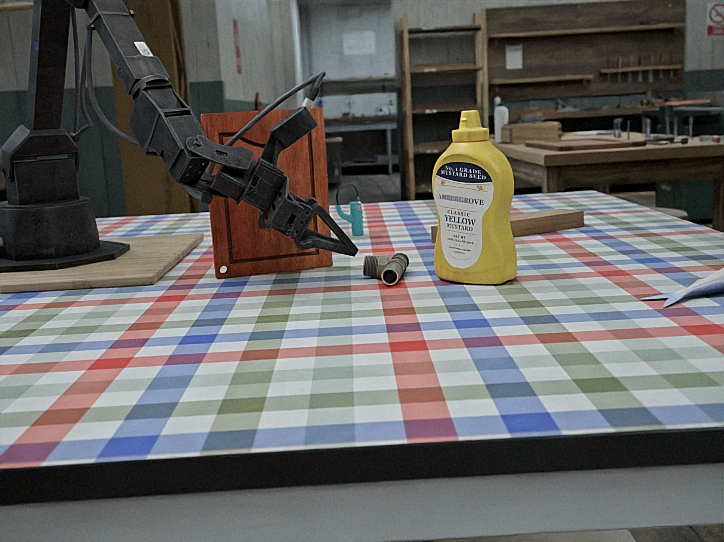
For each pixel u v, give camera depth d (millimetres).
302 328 803
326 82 13336
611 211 1490
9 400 641
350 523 537
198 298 962
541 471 522
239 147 960
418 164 9170
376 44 13286
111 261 1174
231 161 942
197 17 4735
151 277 1050
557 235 1264
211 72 4793
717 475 535
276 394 619
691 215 6426
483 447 518
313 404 594
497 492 535
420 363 674
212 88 4809
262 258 1085
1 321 902
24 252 1165
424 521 537
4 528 533
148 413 595
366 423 553
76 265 1149
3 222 1172
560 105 9110
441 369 656
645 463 522
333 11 13170
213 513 534
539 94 9062
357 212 1357
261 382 649
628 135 3772
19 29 4714
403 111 8987
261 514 534
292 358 707
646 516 540
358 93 13414
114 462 516
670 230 1252
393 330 778
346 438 529
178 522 534
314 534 538
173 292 1003
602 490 536
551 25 8935
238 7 5949
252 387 638
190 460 516
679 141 3280
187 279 1079
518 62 8991
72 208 1181
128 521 533
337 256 1188
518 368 649
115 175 4879
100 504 531
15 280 1069
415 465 520
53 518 532
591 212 1492
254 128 1052
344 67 13332
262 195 959
